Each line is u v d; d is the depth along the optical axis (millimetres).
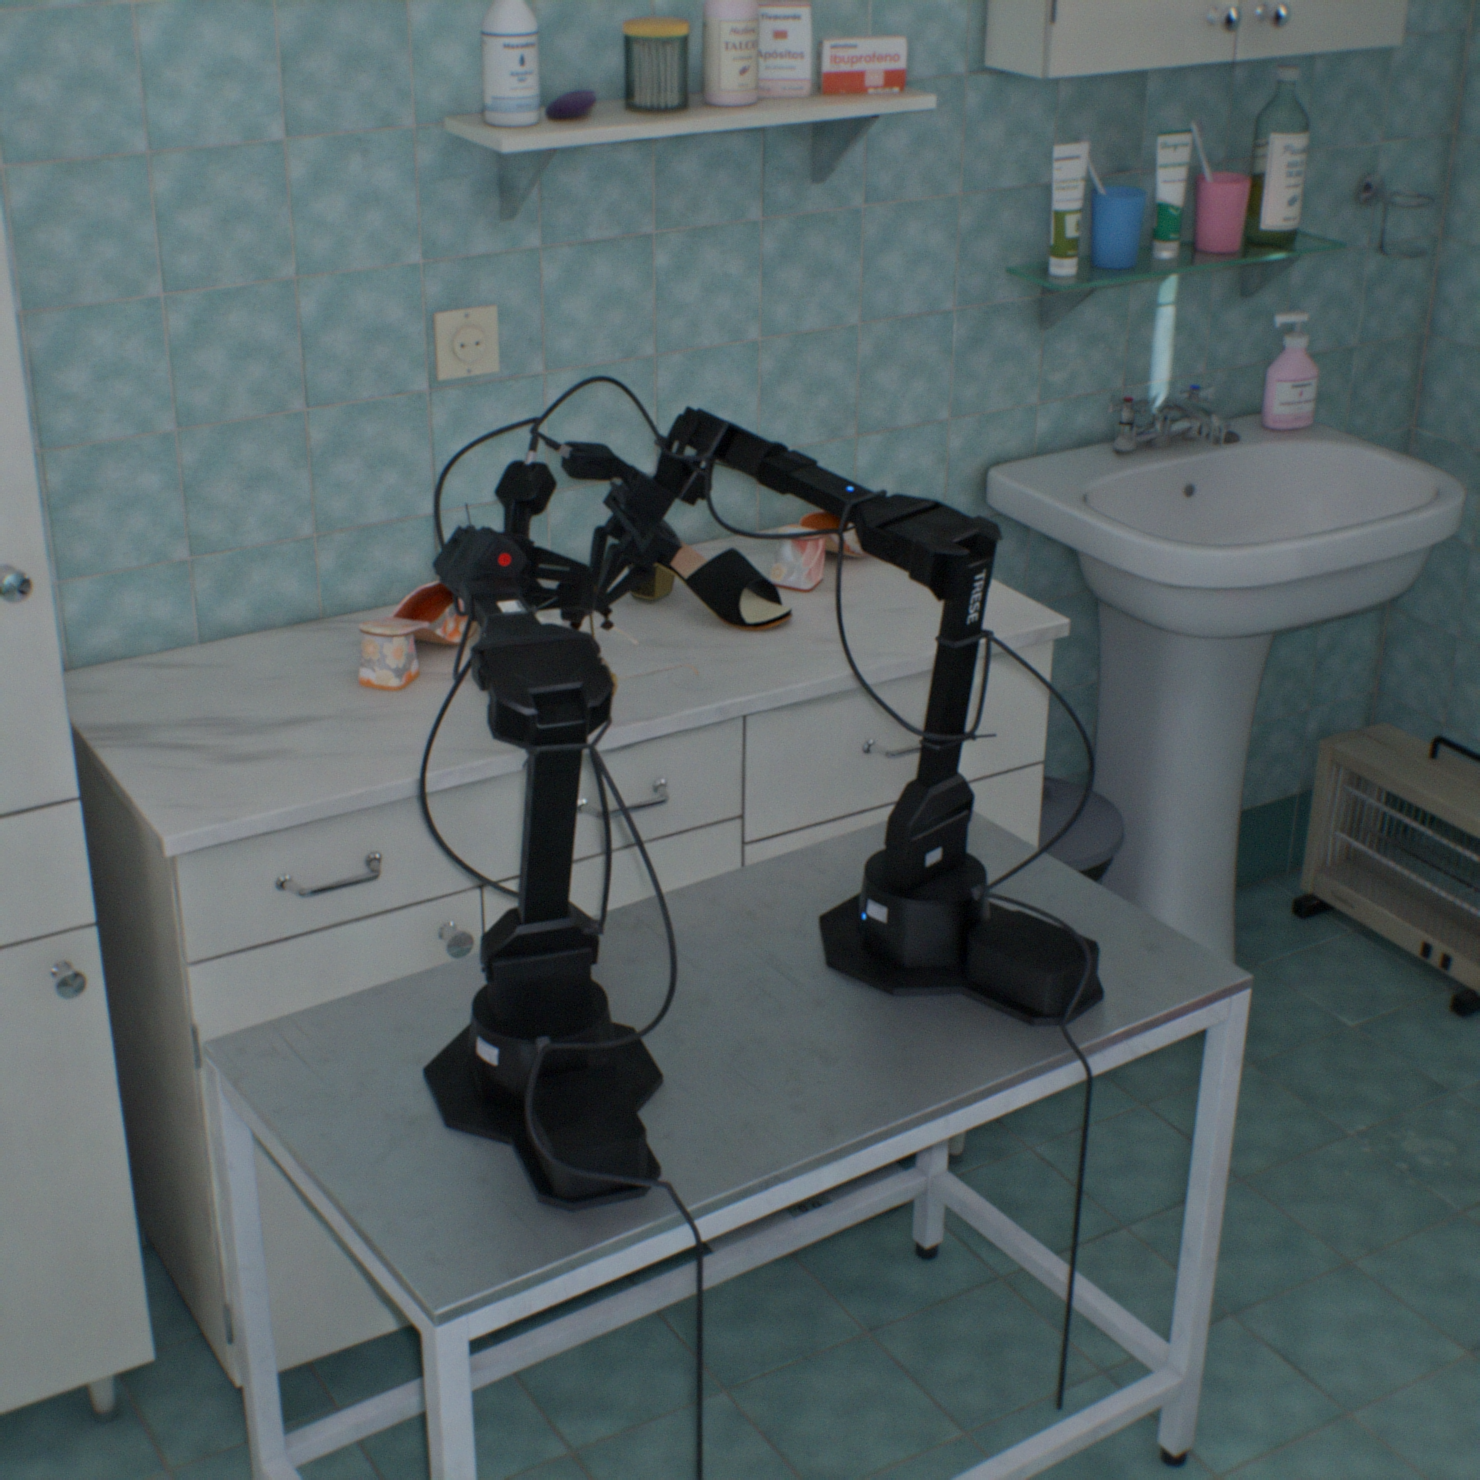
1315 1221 2894
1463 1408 2581
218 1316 2433
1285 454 3157
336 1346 2489
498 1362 2450
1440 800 3324
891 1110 2014
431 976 2215
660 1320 2713
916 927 2201
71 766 2158
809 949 2267
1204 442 3148
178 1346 2664
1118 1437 2536
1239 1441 2531
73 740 2429
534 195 2565
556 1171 1875
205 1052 2109
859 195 2794
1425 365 3435
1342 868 3537
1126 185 3008
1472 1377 2628
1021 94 2862
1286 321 3142
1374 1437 2538
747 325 2781
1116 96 2943
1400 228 3306
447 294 2556
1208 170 2980
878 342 2894
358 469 2581
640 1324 2706
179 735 2330
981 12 2784
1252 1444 2527
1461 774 3400
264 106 2365
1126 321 3099
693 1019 2148
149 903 2285
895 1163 2963
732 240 2723
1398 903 3446
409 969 2347
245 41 2328
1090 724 3362
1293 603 2851
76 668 2494
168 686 2442
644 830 2439
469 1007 2164
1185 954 2263
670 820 2452
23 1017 2233
